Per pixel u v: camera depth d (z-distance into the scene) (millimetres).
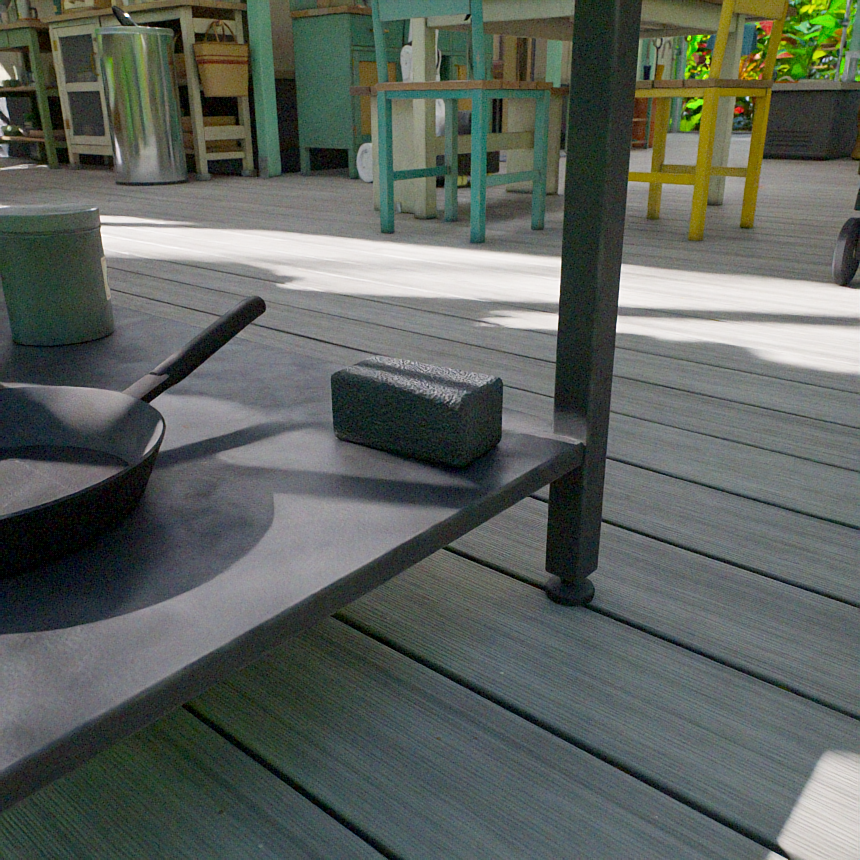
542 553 785
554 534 691
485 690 605
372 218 3064
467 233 2699
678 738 557
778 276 2006
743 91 2488
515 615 691
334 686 608
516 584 735
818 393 1207
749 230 2715
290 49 4900
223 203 3559
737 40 3128
